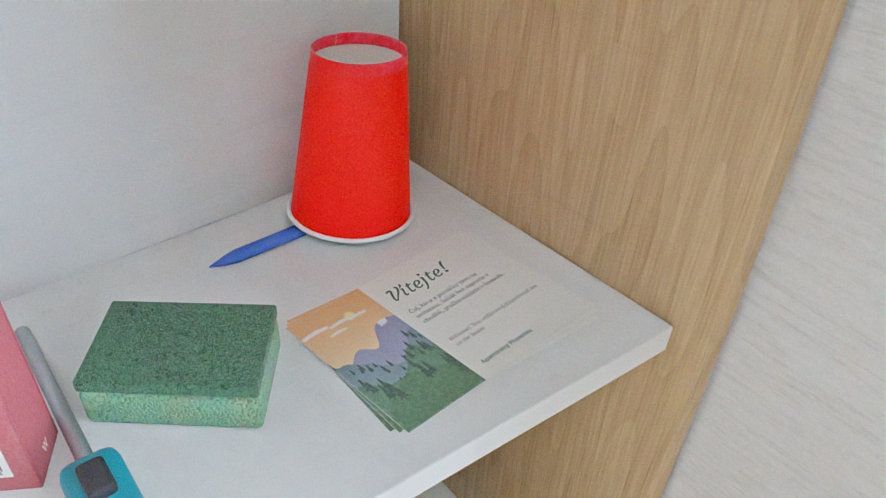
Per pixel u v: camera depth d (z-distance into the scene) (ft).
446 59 1.643
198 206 1.711
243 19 1.526
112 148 1.525
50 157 1.467
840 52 1.040
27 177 1.465
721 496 1.584
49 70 1.378
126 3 1.387
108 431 1.287
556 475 1.917
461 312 1.442
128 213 1.625
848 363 1.218
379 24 1.709
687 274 1.320
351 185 1.550
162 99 1.525
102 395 1.249
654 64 1.211
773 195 1.163
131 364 1.254
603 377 1.348
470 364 1.336
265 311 1.334
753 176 1.140
